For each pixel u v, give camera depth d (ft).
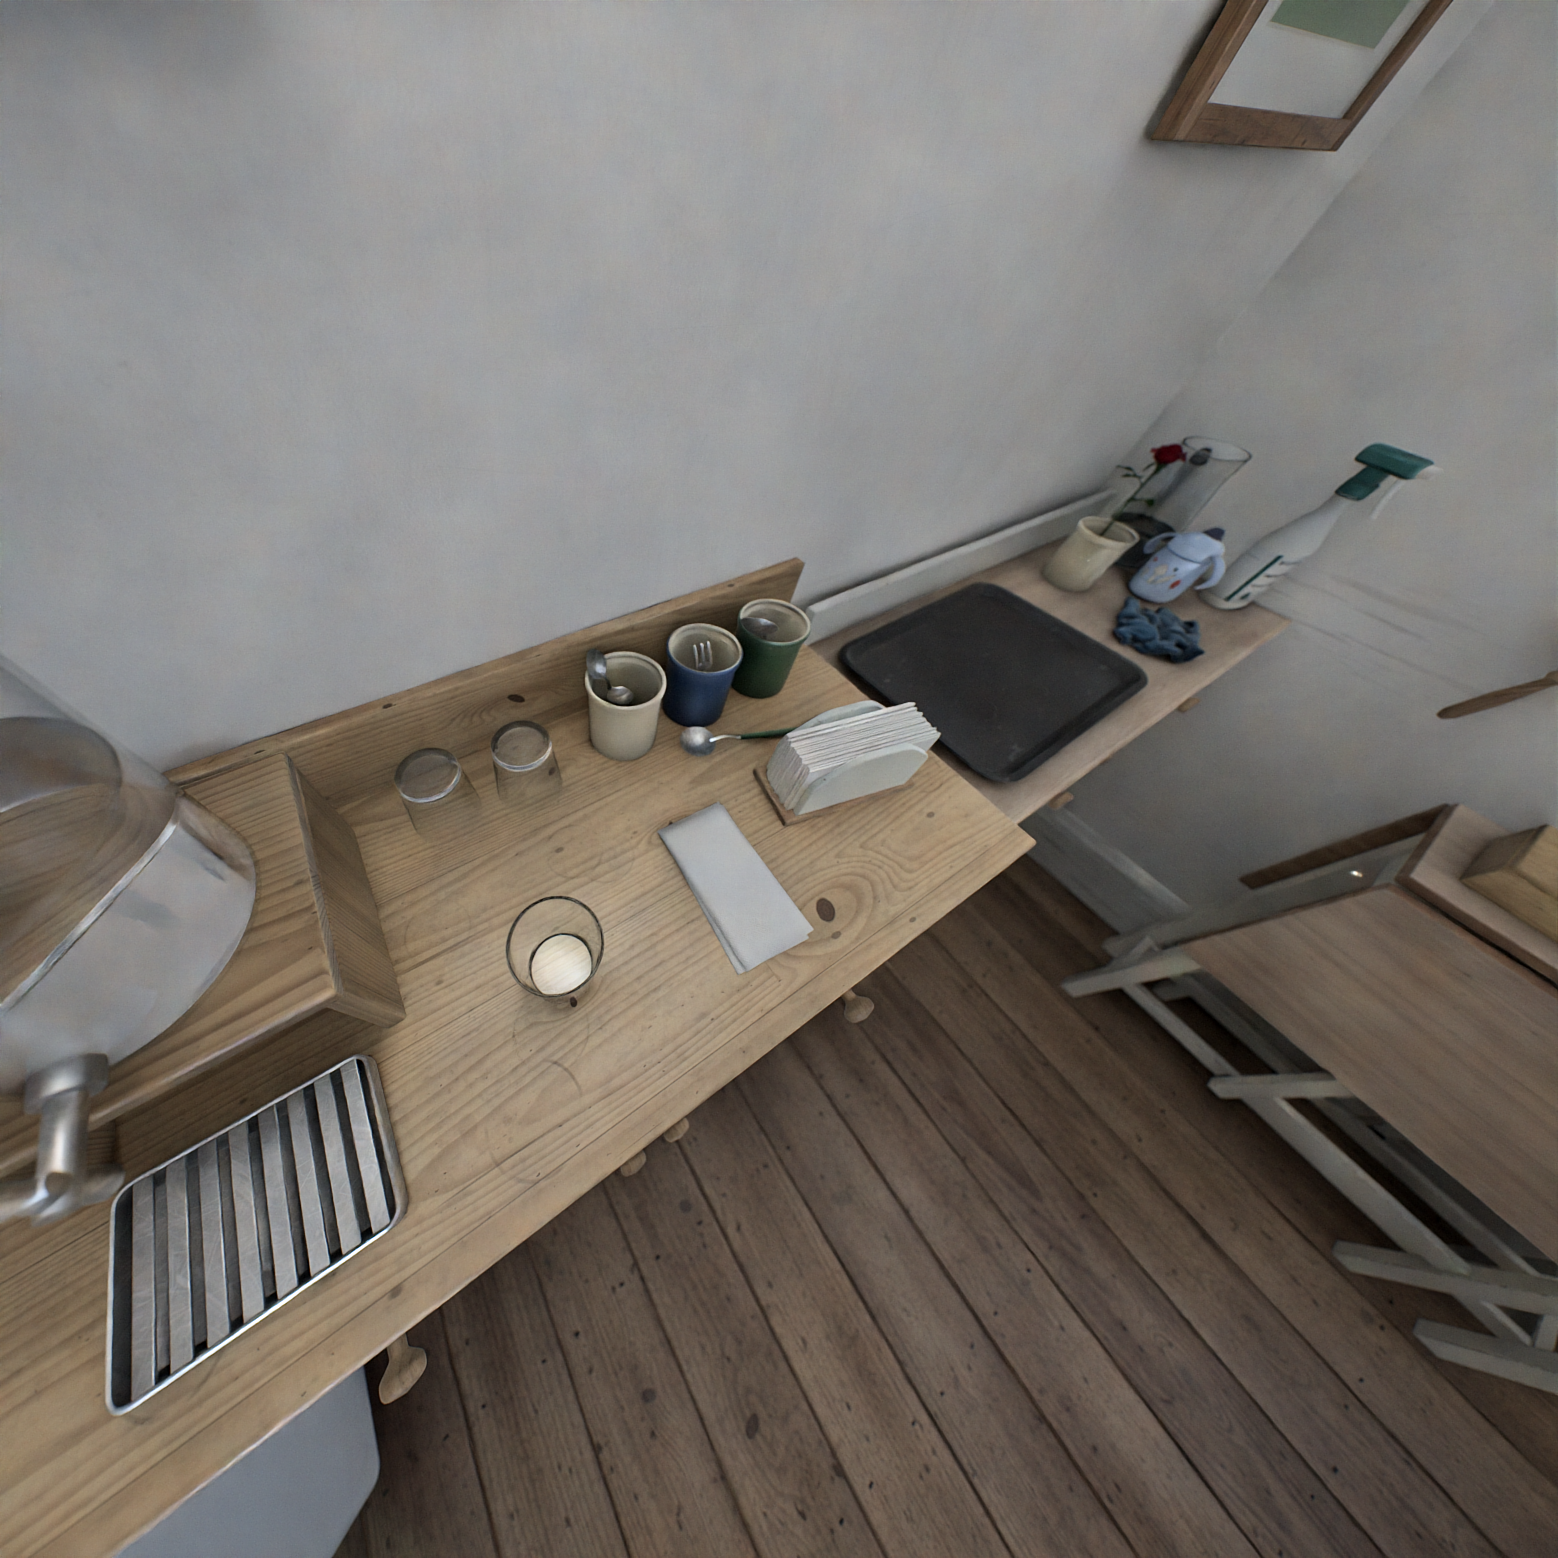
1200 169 1.822
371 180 0.849
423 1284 1.090
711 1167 3.448
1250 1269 3.239
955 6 1.093
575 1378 2.854
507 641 1.744
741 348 1.409
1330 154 2.153
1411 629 2.694
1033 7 1.172
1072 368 2.313
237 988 1.002
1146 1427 2.824
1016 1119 3.704
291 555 1.200
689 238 1.151
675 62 0.934
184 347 0.876
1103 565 2.909
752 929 1.572
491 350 1.110
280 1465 2.003
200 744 1.430
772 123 1.076
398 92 0.799
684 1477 2.660
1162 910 4.203
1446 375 2.352
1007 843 1.822
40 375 0.818
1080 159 1.533
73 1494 0.912
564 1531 2.546
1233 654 2.754
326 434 1.067
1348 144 2.167
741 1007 1.453
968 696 2.442
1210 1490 2.716
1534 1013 2.184
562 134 0.926
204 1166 1.139
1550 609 2.353
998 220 1.539
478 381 1.140
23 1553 0.874
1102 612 2.951
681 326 1.282
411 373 1.066
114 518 0.990
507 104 0.866
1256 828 3.539
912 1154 3.534
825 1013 4.071
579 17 0.838
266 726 1.497
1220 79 1.458
